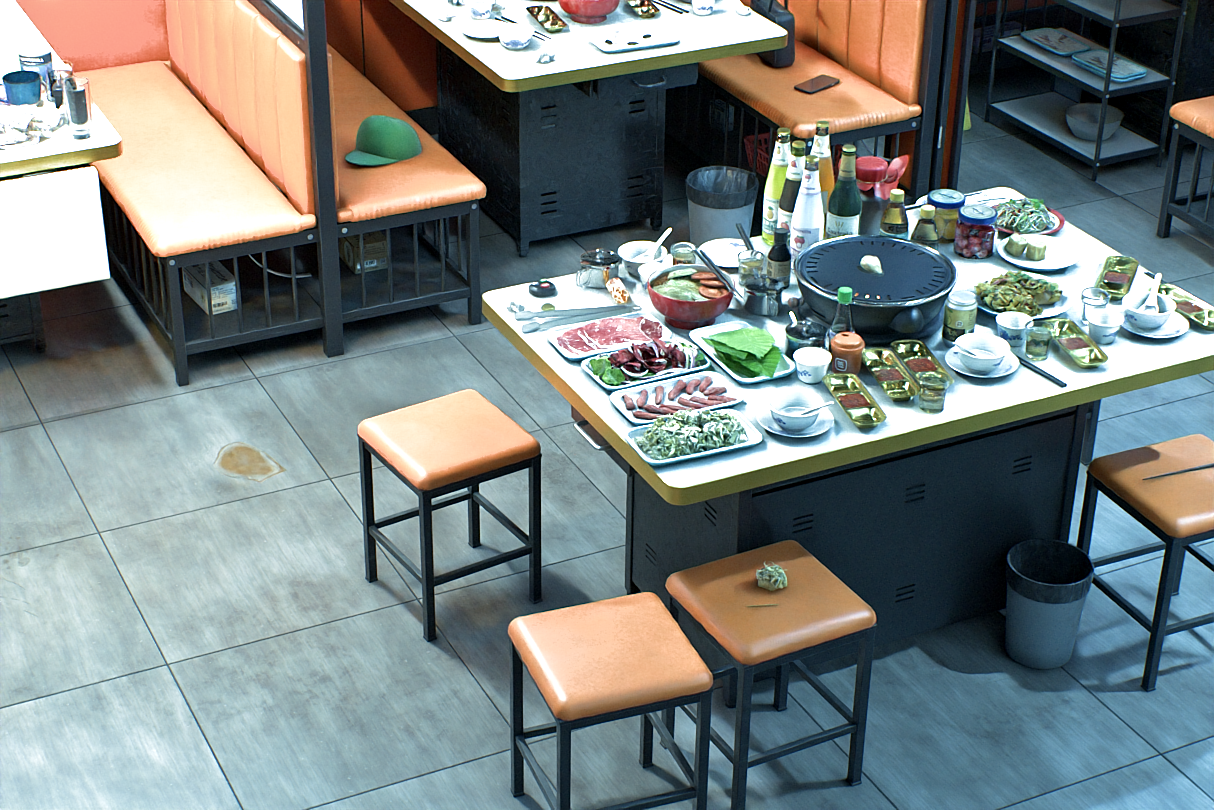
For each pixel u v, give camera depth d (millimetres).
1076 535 5128
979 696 4560
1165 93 7178
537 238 6503
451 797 4257
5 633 4749
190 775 4314
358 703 4528
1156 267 6468
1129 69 7058
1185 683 4604
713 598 4110
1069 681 4609
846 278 4423
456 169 5967
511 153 6399
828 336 4417
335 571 4976
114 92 6458
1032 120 7352
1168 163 6548
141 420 5605
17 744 4400
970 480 4524
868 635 4107
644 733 4298
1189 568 5003
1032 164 7183
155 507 5222
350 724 4464
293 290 5797
